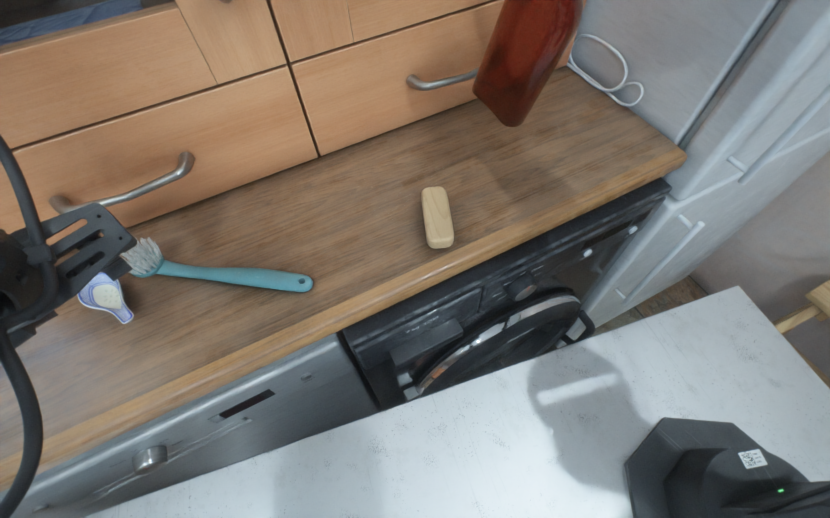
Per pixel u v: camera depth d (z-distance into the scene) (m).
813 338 1.199
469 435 0.519
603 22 0.665
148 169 0.517
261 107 0.524
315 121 0.579
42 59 0.384
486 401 0.541
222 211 0.584
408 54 0.566
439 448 0.512
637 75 0.648
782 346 0.567
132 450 0.510
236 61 0.467
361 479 0.496
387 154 0.636
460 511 0.475
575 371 0.559
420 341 0.615
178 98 0.473
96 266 0.327
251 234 0.560
